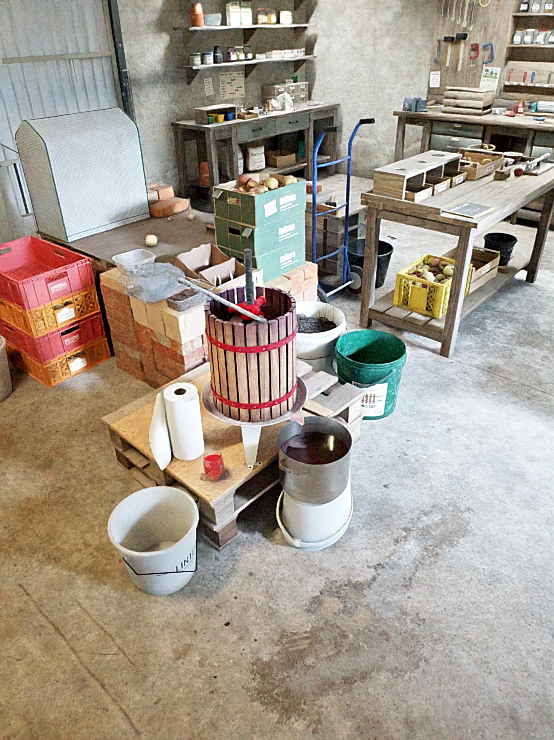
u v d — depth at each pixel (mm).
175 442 1942
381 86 5939
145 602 1811
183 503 1895
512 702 1519
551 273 4052
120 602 1813
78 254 2847
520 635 1686
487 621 1729
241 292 1948
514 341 3216
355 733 1463
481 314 3514
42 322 2731
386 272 3861
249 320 1823
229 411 1906
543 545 1973
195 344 2566
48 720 1502
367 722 1485
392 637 1692
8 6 3974
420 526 2061
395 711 1508
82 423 2634
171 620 1755
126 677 1602
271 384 1831
